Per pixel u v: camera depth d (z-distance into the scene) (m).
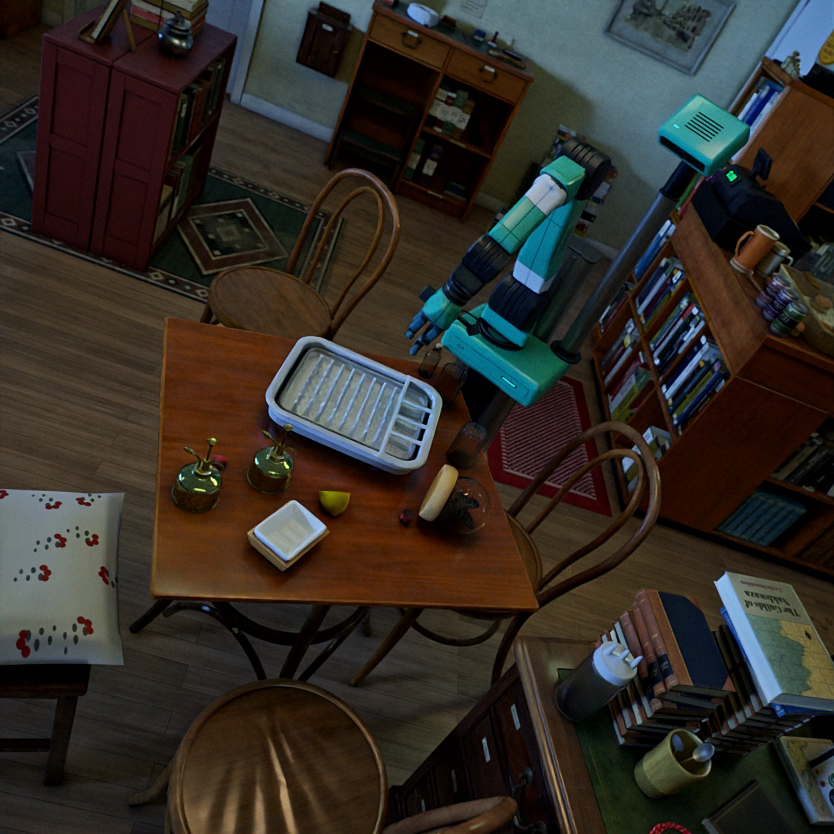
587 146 1.482
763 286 2.807
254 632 1.665
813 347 2.529
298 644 1.640
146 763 1.695
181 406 1.508
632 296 3.632
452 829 0.937
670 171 4.659
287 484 1.451
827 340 2.485
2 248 2.773
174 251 3.174
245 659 1.969
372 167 4.651
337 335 3.199
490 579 1.492
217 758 1.322
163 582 1.209
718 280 2.893
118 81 2.515
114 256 2.950
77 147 2.673
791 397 2.622
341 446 1.539
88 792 1.610
